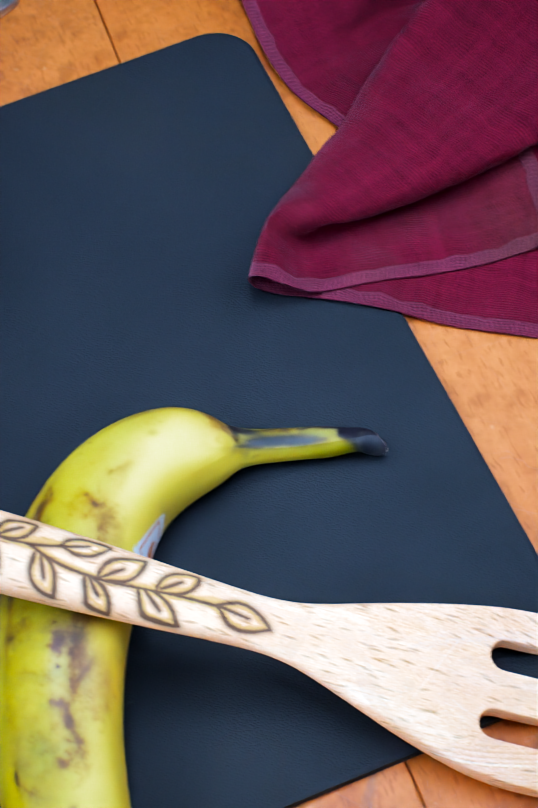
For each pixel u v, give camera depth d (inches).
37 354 29.83
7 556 25.57
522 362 29.43
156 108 31.93
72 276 30.46
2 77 32.59
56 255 30.67
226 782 26.44
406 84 30.93
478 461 28.53
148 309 30.10
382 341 29.59
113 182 31.27
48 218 31.01
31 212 31.09
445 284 30.10
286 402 29.18
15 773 25.24
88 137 31.73
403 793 26.37
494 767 25.96
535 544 28.00
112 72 32.33
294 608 26.24
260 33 32.33
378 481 28.47
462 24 31.05
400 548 27.94
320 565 27.88
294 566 27.90
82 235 30.82
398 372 29.31
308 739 26.66
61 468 27.45
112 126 31.81
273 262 29.68
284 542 28.09
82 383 29.54
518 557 27.77
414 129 30.54
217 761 26.59
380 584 27.69
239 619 25.97
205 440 27.85
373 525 28.14
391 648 26.31
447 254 30.28
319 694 26.96
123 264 30.52
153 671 27.26
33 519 26.97
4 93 32.43
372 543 28.00
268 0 32.56
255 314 29.94
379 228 30.47
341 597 27.63
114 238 30.76
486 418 29.02
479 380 29.33
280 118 31.69
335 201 29.99
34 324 30.09
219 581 27.86
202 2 33.11
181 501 27.83
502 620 26.82
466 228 30.46
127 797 25.45
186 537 28.21
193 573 26.16
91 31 32.95
